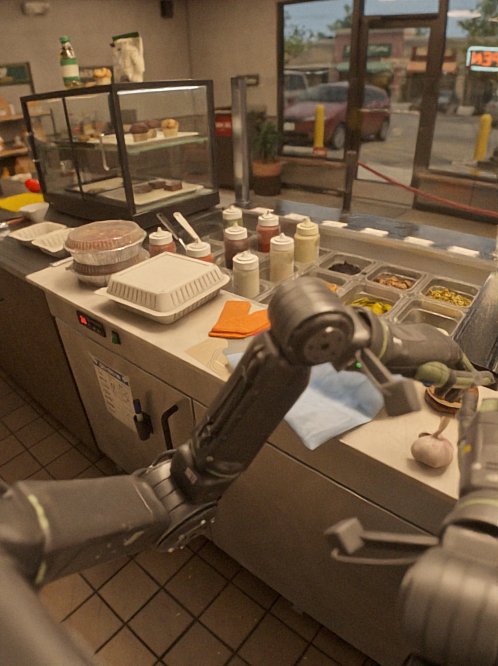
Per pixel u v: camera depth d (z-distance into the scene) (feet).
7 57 13.230
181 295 2.813
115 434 4.381
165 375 3.017
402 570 2.244
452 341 1.367
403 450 1.830
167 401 3.190
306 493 2.514
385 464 1.774
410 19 13.108
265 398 1.227
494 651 0.579
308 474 2.409
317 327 1.055
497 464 0.962
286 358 1.164
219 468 1.366
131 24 16.429
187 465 1.415
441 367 1.315
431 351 1.306
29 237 4.729
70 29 14.561
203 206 5.427
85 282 3.420
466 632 0.616
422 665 0.702
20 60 13.624
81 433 5.316
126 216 4.667
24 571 0.663
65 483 1.091
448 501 1.631
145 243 4.468
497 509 0.827
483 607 0.626
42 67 14.344
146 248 4.493
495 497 0.861
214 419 1.356
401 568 2.242
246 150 5.254
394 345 1.271
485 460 0.990
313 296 1.097
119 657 3.506
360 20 14.099
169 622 3.805
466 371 1.381
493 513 0.808
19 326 5.029
